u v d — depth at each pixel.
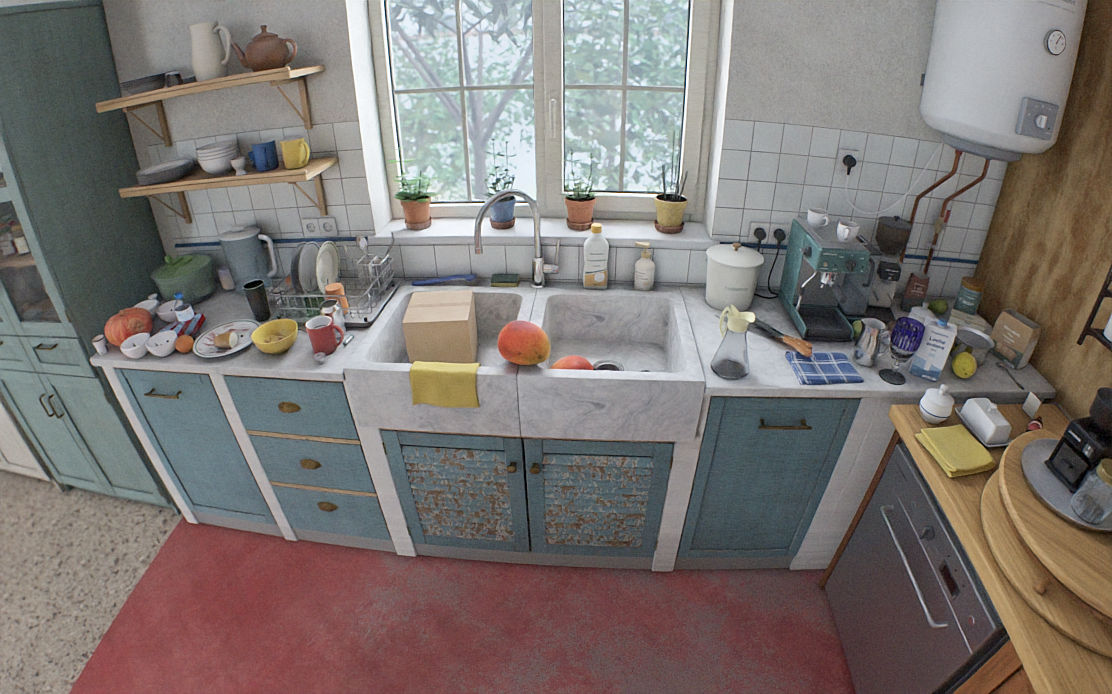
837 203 1.708
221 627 1.642
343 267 1.972
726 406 1.480
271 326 1.593
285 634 1.651
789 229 1.776
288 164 1.609
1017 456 0.994
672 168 1.757
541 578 1.903
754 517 1.735
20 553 1.765
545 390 1.451
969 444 1.172
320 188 1.791
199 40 1.380
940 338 1.333
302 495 1.836
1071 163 1.246
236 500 1.914
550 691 1.529
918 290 1.707
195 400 1.639
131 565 1.816
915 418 1.302
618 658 1.625
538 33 1.653
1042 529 0.818
